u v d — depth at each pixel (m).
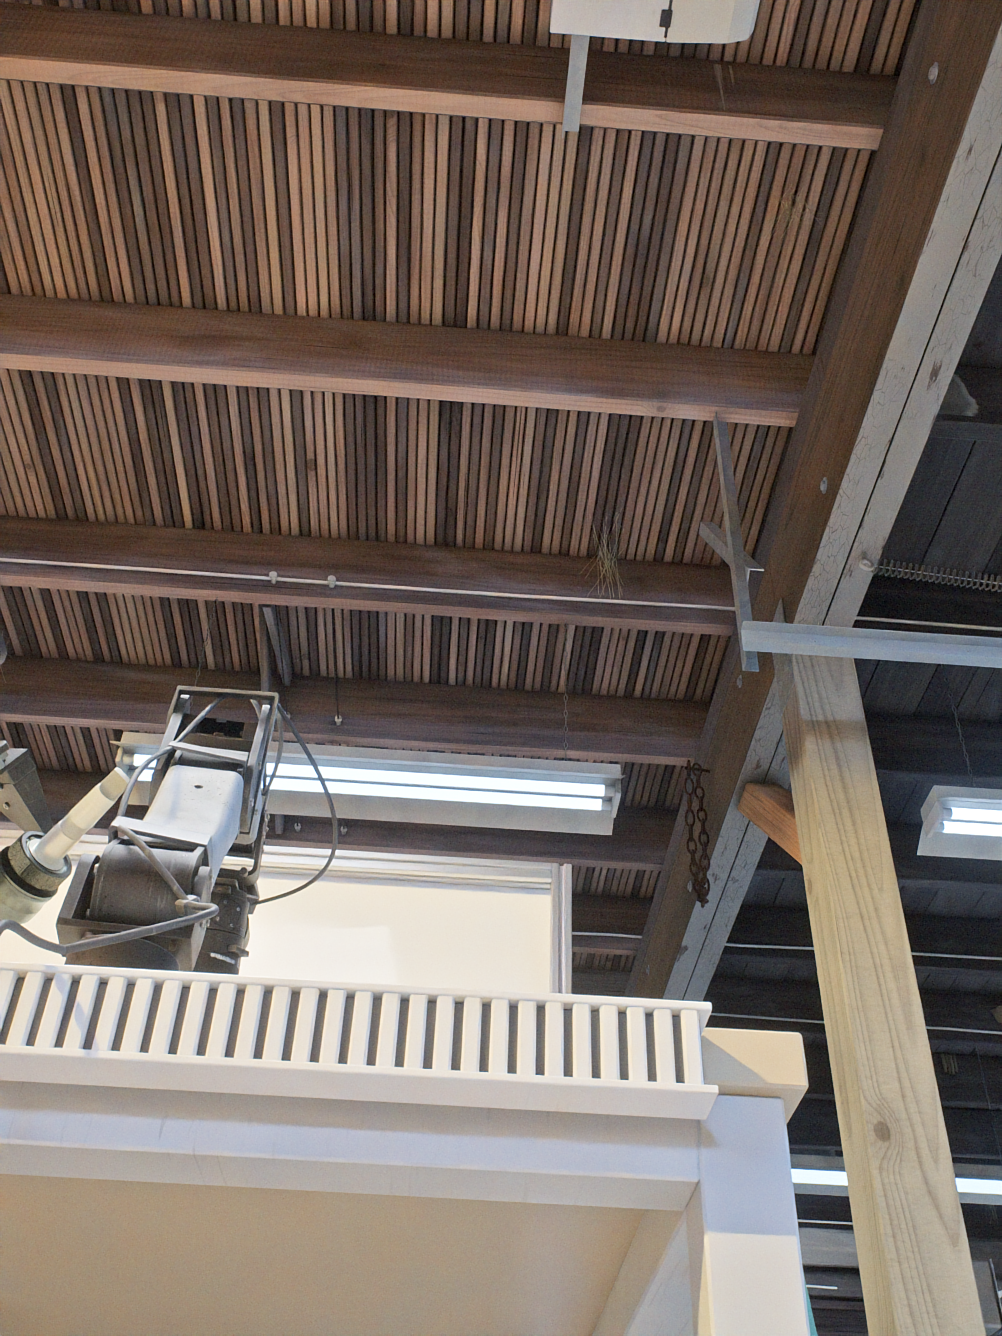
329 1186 0.603
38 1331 0.987
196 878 0.779
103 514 3.640
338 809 3.225
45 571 3.512
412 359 3.029
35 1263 0.854
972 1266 2.042
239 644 4.041
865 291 2.516
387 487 3.530
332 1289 0.876
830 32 2.586
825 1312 6.271
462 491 3.530
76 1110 0.586
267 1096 0.595
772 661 3.071
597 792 3.134
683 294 3.047
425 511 3.620
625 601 3.569
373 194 2.903
